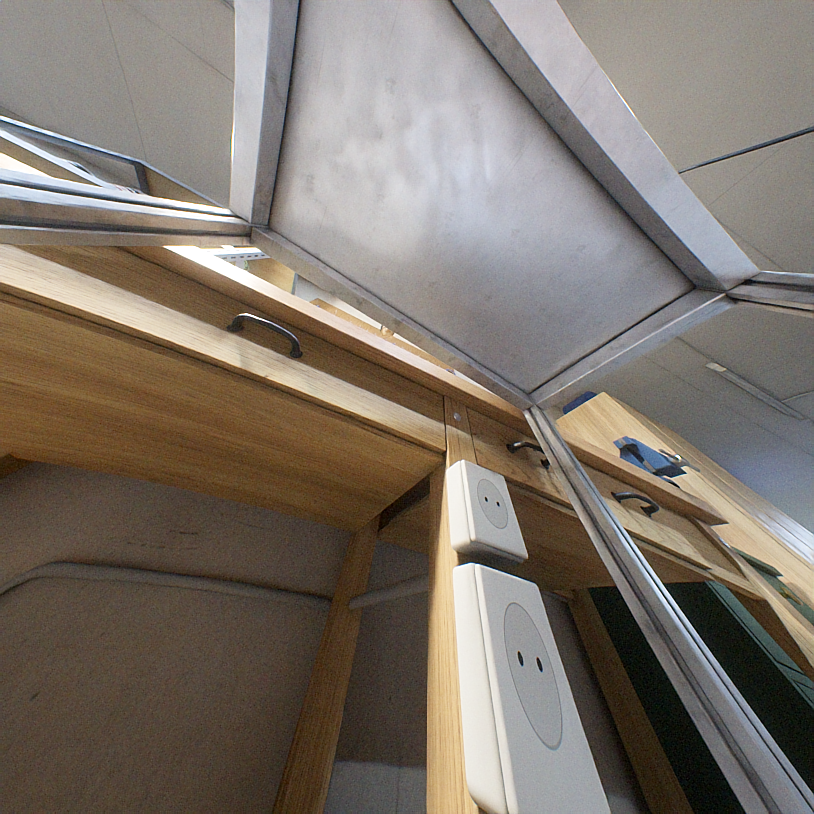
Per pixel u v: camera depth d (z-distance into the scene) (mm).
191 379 274
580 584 599
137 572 428
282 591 483
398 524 503
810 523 3099
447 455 332
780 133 1188
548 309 380
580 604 728
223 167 1469
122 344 249
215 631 428
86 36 1241
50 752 335
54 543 429
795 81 1105
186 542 483
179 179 1537
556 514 390
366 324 1628
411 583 307
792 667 566
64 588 404
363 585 492
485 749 140
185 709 377
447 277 365
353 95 258
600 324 386
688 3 1007
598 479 510
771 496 2891
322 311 414
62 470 490
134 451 399
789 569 937
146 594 426
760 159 1238
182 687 386
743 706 193
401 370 431
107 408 325
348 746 416
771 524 1086
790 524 1269
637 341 362
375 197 311
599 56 1083
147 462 421
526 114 253
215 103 1304
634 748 572
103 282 281
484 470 285
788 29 1037
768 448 2437
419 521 480
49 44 1278
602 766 565
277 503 496
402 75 246
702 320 330
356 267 370
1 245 263
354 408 312
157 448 387
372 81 250
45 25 1245
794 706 524
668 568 459
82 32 1236
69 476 487
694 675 199
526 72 221
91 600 405
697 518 618
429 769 171
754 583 518
